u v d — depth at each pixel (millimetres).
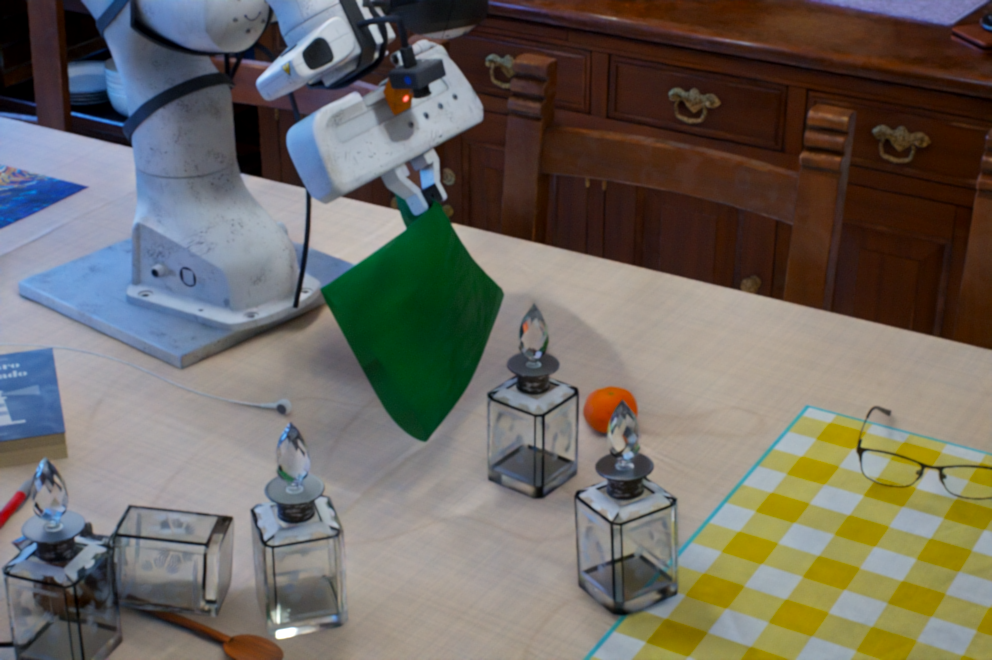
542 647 1402
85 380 1801
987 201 1927
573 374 1813
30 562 1341
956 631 1418
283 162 3317
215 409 1747
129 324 1878
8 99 3499
